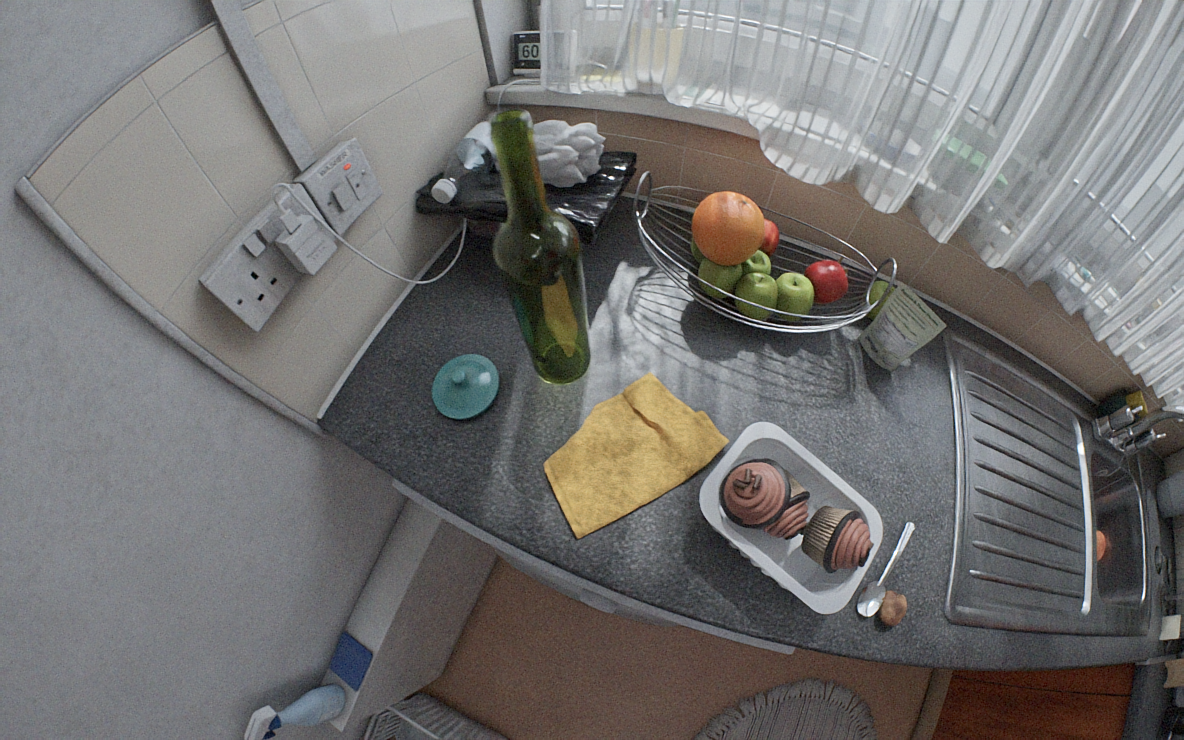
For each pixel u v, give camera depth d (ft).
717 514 0.986
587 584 1.302
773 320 1.551
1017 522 0.944
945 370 1.358
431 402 1.446
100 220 0.368
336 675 1.693
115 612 0.441
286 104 0.769
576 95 1.529
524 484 1.265
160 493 0.715
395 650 2.063
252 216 0.864
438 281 1.789
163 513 0.724
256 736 0.861
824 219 1.601
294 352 1.226
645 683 3.014
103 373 0.486
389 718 2.618
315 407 1.407
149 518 0.662
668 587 1.064
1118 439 0.823
